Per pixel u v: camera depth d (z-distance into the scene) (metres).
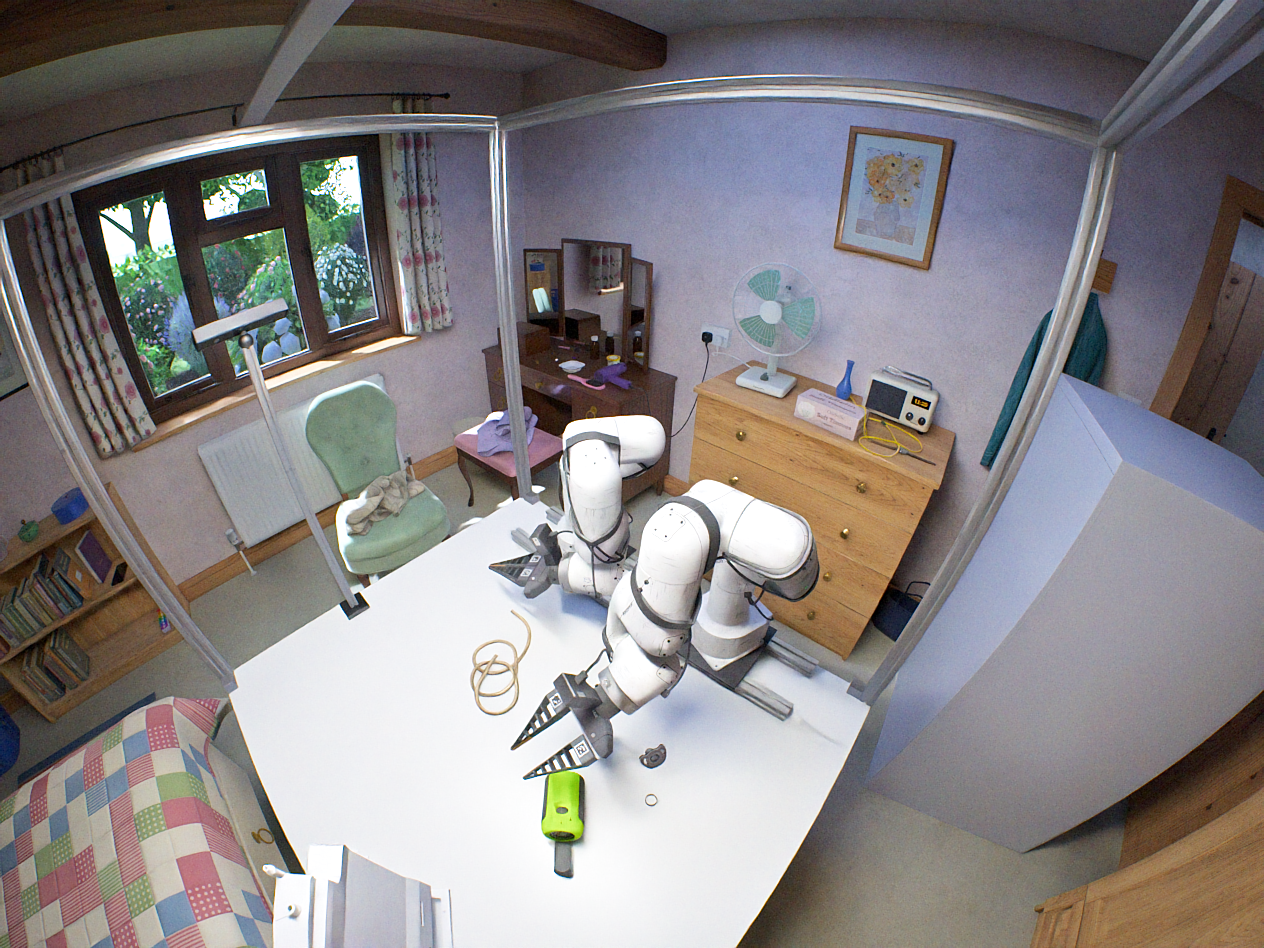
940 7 0.775
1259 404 1.113
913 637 0.673
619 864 0.563
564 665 0.867
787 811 0.633
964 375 1.381
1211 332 1.159
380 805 0.590
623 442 0.730
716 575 0.778
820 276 1.583
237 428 1.680
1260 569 0.385
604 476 0.658
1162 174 0.655
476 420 2.756
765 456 1.570
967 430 1.451
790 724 0.770
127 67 0.576
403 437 2.475
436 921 0.457
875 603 1.502
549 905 0.502
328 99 1.344
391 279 2.150
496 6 0.933
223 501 1.648
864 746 1.413
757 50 1.265
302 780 0.591
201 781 0.720
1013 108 0.300
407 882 0.419
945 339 1.377
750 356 1.948
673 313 2.111
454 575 1.046
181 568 1.611
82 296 0.886
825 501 1.481
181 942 0.356
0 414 0.729
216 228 1.340
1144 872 0.509
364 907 0.308
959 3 0.716
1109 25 0.476
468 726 0.738
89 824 0.437
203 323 1.478
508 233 0.896
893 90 0.370
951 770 1.031
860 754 1.388
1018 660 0.789
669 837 0.601
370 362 2.131
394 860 0.521
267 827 0.934
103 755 0.578
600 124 1.845
